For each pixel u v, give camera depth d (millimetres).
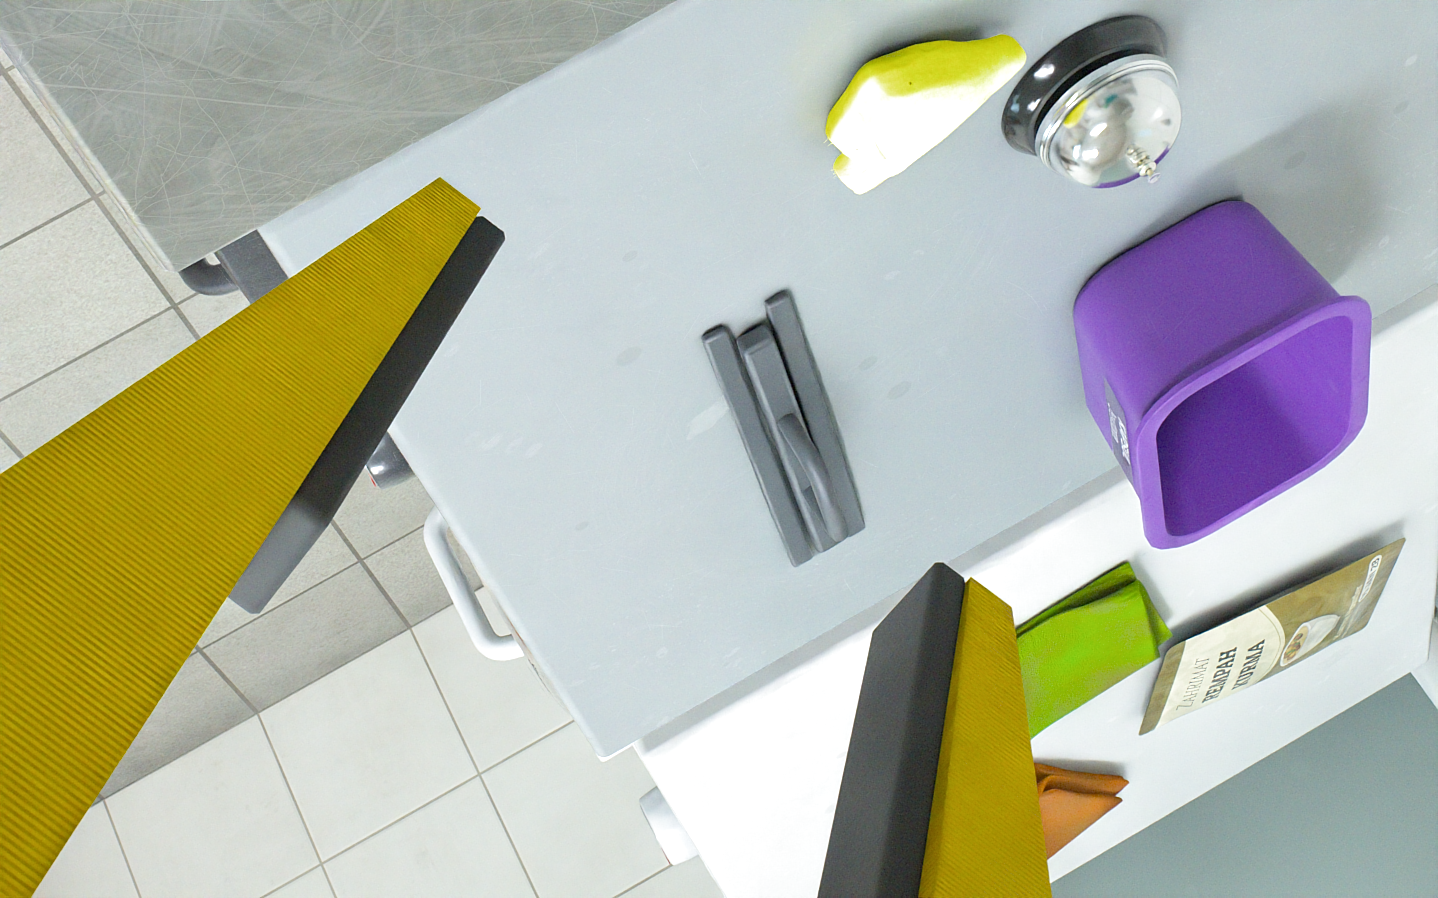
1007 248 1268
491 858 2941
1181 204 1317
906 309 1266
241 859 3000
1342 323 1312
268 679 3049
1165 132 1160
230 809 3036
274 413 113
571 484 1240
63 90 816
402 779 3013
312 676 3091
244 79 851
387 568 2991
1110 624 1640
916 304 1267
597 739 1455
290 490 109
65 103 821
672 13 1017
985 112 1170
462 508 1210
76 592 96
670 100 1056
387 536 2941
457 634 3096
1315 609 1769
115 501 101
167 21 815
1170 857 2094
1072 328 1360
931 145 1102
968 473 1427
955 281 1268
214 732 3080
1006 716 131
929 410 1353
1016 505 1485
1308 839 2079
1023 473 1459
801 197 1152
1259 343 1265
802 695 1539
